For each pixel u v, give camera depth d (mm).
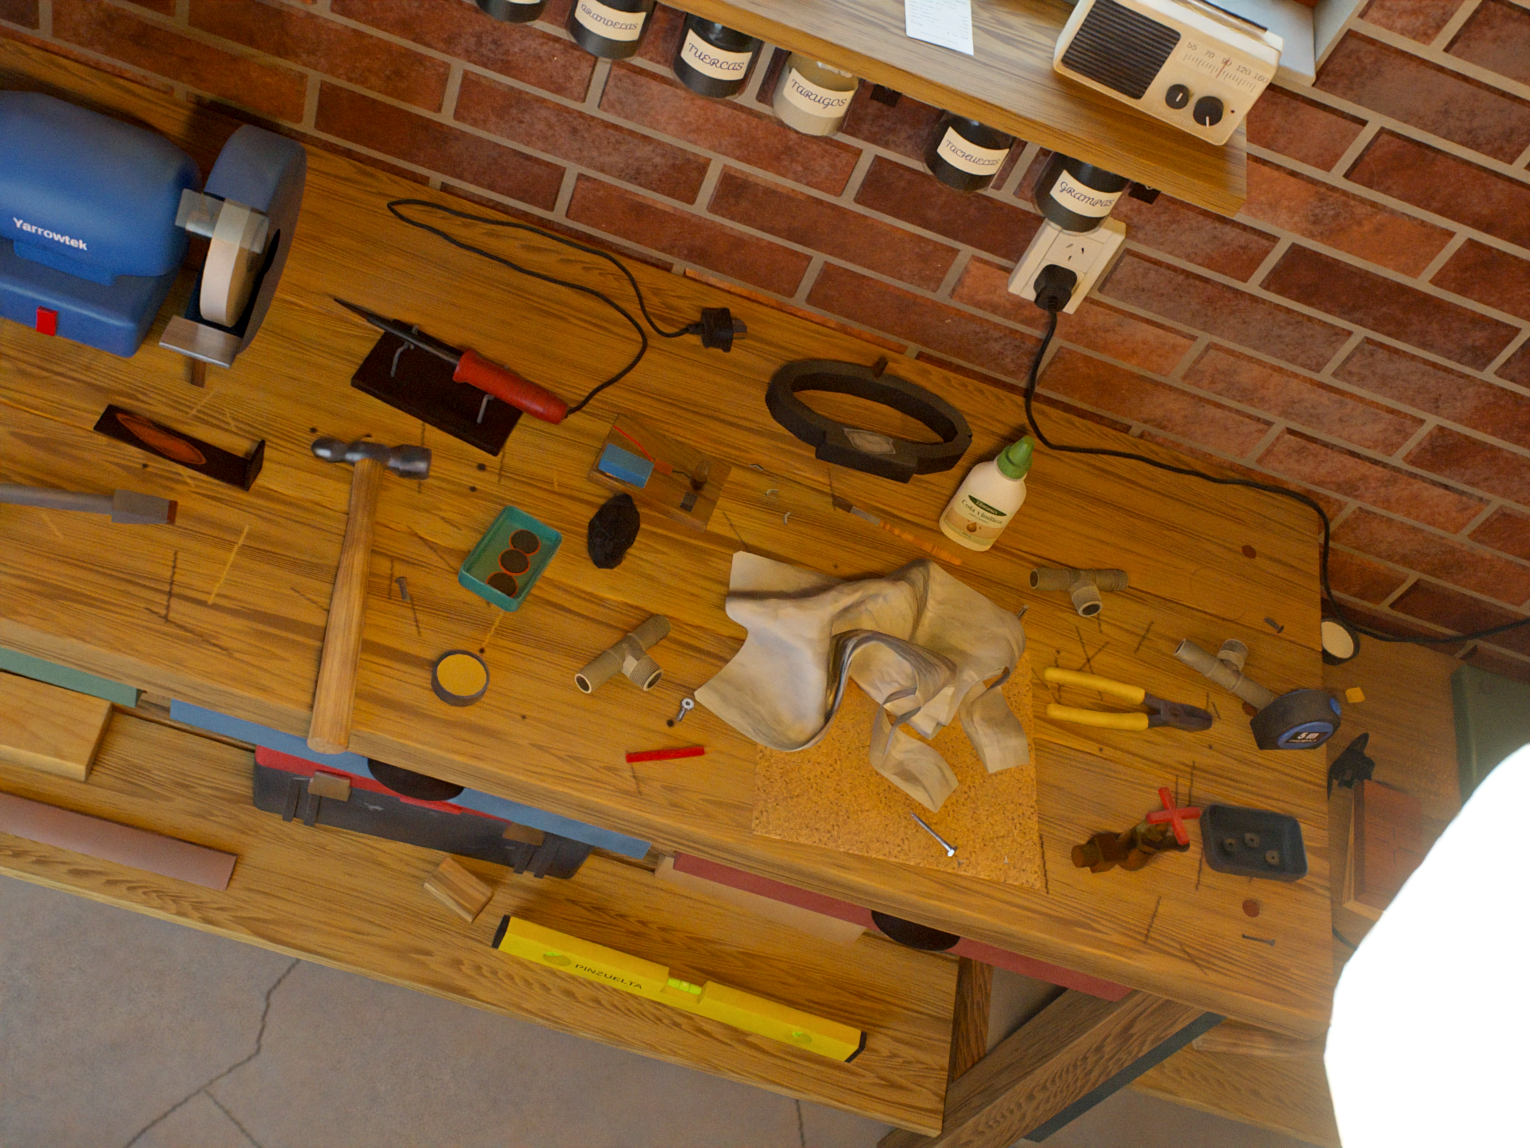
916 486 1772
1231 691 1741
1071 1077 1885
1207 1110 2218
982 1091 2018
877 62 1387
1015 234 1720
